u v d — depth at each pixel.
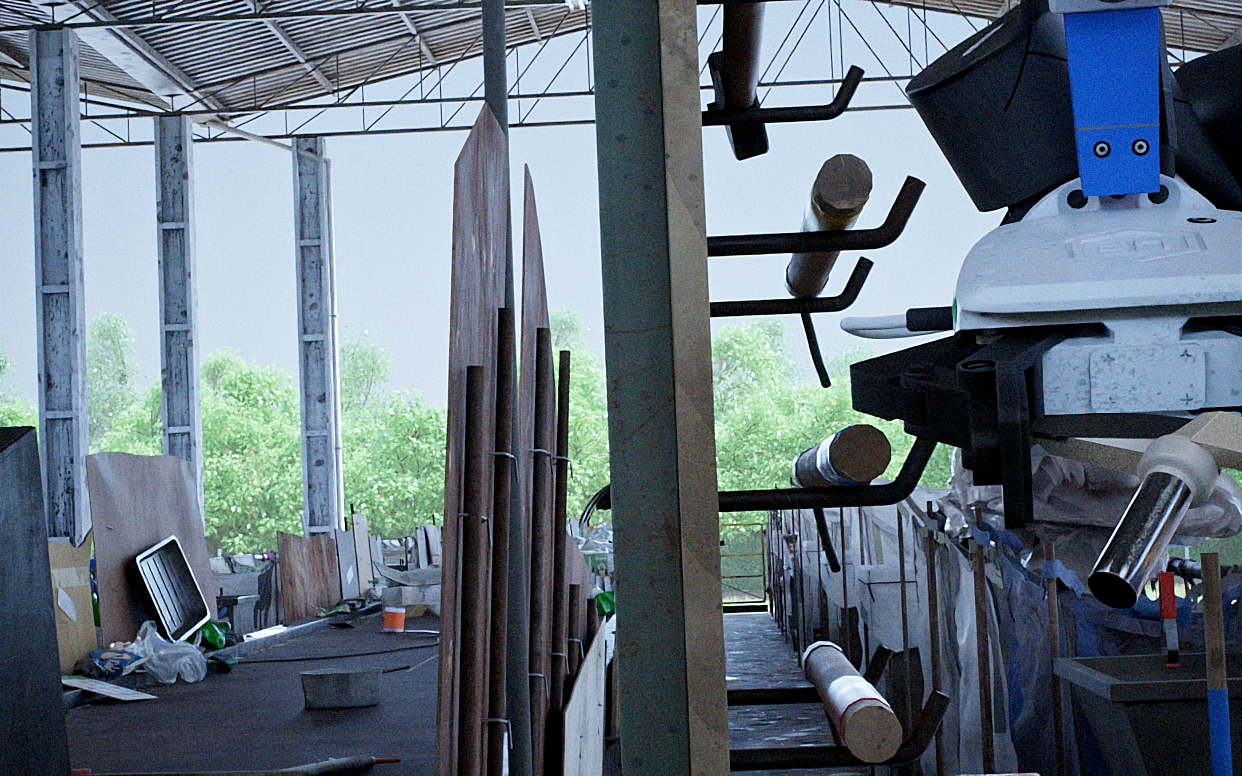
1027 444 0.537
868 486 1.044
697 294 0.934
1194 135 0.730
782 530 19.586
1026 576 4.862
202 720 4.345
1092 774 4.027
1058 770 3.913
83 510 24.368
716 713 0.923
